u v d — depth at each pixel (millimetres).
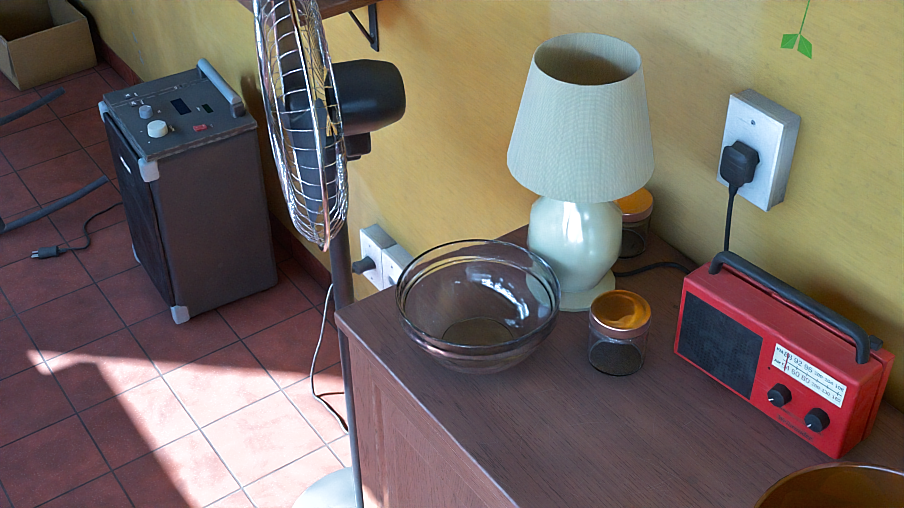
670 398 1362
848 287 1342
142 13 3212
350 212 2504
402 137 2158
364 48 2151
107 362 2639
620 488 1258
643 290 1514
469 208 2044
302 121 1589
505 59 1766
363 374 1520
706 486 1258
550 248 1426
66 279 2872
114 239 2996
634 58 1340
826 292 1375
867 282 1314
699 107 1439
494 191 1947
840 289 1354
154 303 2797
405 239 2319
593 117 1281
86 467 2395
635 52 1330
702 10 1371
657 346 1431
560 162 1314
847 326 1217
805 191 1342
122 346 2680
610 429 1325
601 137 1294
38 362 2642
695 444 1305
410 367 1408
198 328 2724
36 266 2913
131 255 2943
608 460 1289
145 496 2334
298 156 1589
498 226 1981
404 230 2307
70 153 3312
